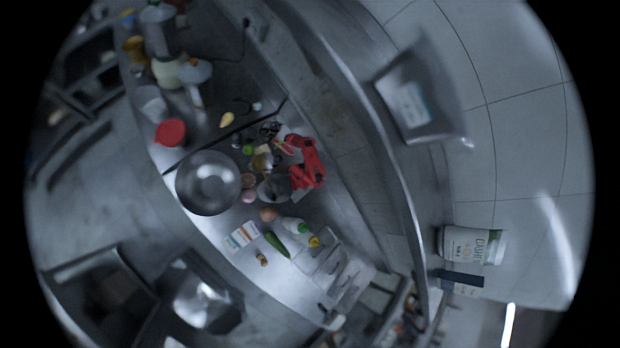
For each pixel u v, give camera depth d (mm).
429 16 124
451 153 284
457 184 309
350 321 1951
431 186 287
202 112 496
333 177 718
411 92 137
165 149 410
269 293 580
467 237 219
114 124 612
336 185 742
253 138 567
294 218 581
